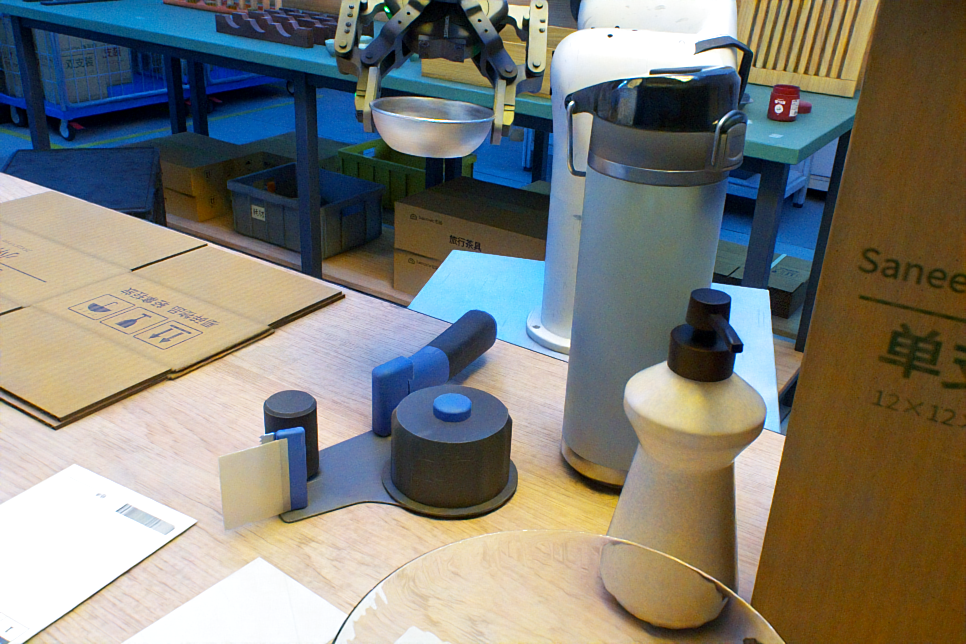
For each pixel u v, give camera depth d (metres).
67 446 0.607
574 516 0.562
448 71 2.015
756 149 1.648
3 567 0.501
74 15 2.625
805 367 0.390
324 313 0.807
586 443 0.578
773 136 1.680
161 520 0.541
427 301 1.065
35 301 0.785
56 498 0.557
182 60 5.091
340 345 0.753
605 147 0.508
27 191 1.068
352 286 2.630
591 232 0.532
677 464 0.441
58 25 2.743
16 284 0.814
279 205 2.780
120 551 0.516
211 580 0.498
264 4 2.807
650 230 0.508
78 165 2.625
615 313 0.534
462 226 2.373
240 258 0.891
